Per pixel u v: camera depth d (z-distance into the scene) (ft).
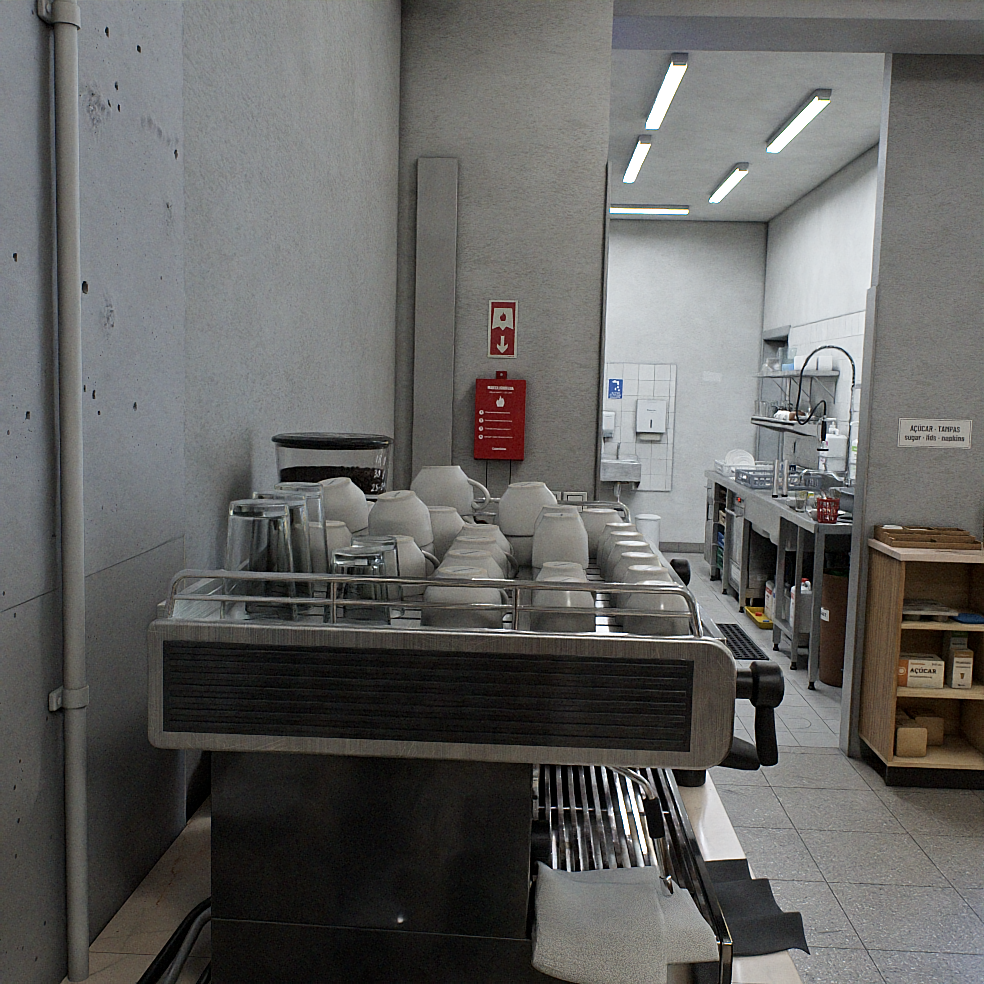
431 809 3.097
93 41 3.550
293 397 6.837
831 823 12.358
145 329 4.099
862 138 21.272
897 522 14.347
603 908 3.244
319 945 3.153
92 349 3.620
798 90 18.045
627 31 12.839
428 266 11.496
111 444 3.806
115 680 3.915
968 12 12.139
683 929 3.145
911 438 14.221
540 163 11.402
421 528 4.082
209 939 3.800
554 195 11.430
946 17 12.155
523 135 11.381
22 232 3.102
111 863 3.930
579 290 11.519
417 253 11.487
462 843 3.103
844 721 14.821
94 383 3.643
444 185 11.403
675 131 21.106
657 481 32.743
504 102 11.354
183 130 4.603
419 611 3.526
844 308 23.614
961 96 13.765
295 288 6.801
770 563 24.136
